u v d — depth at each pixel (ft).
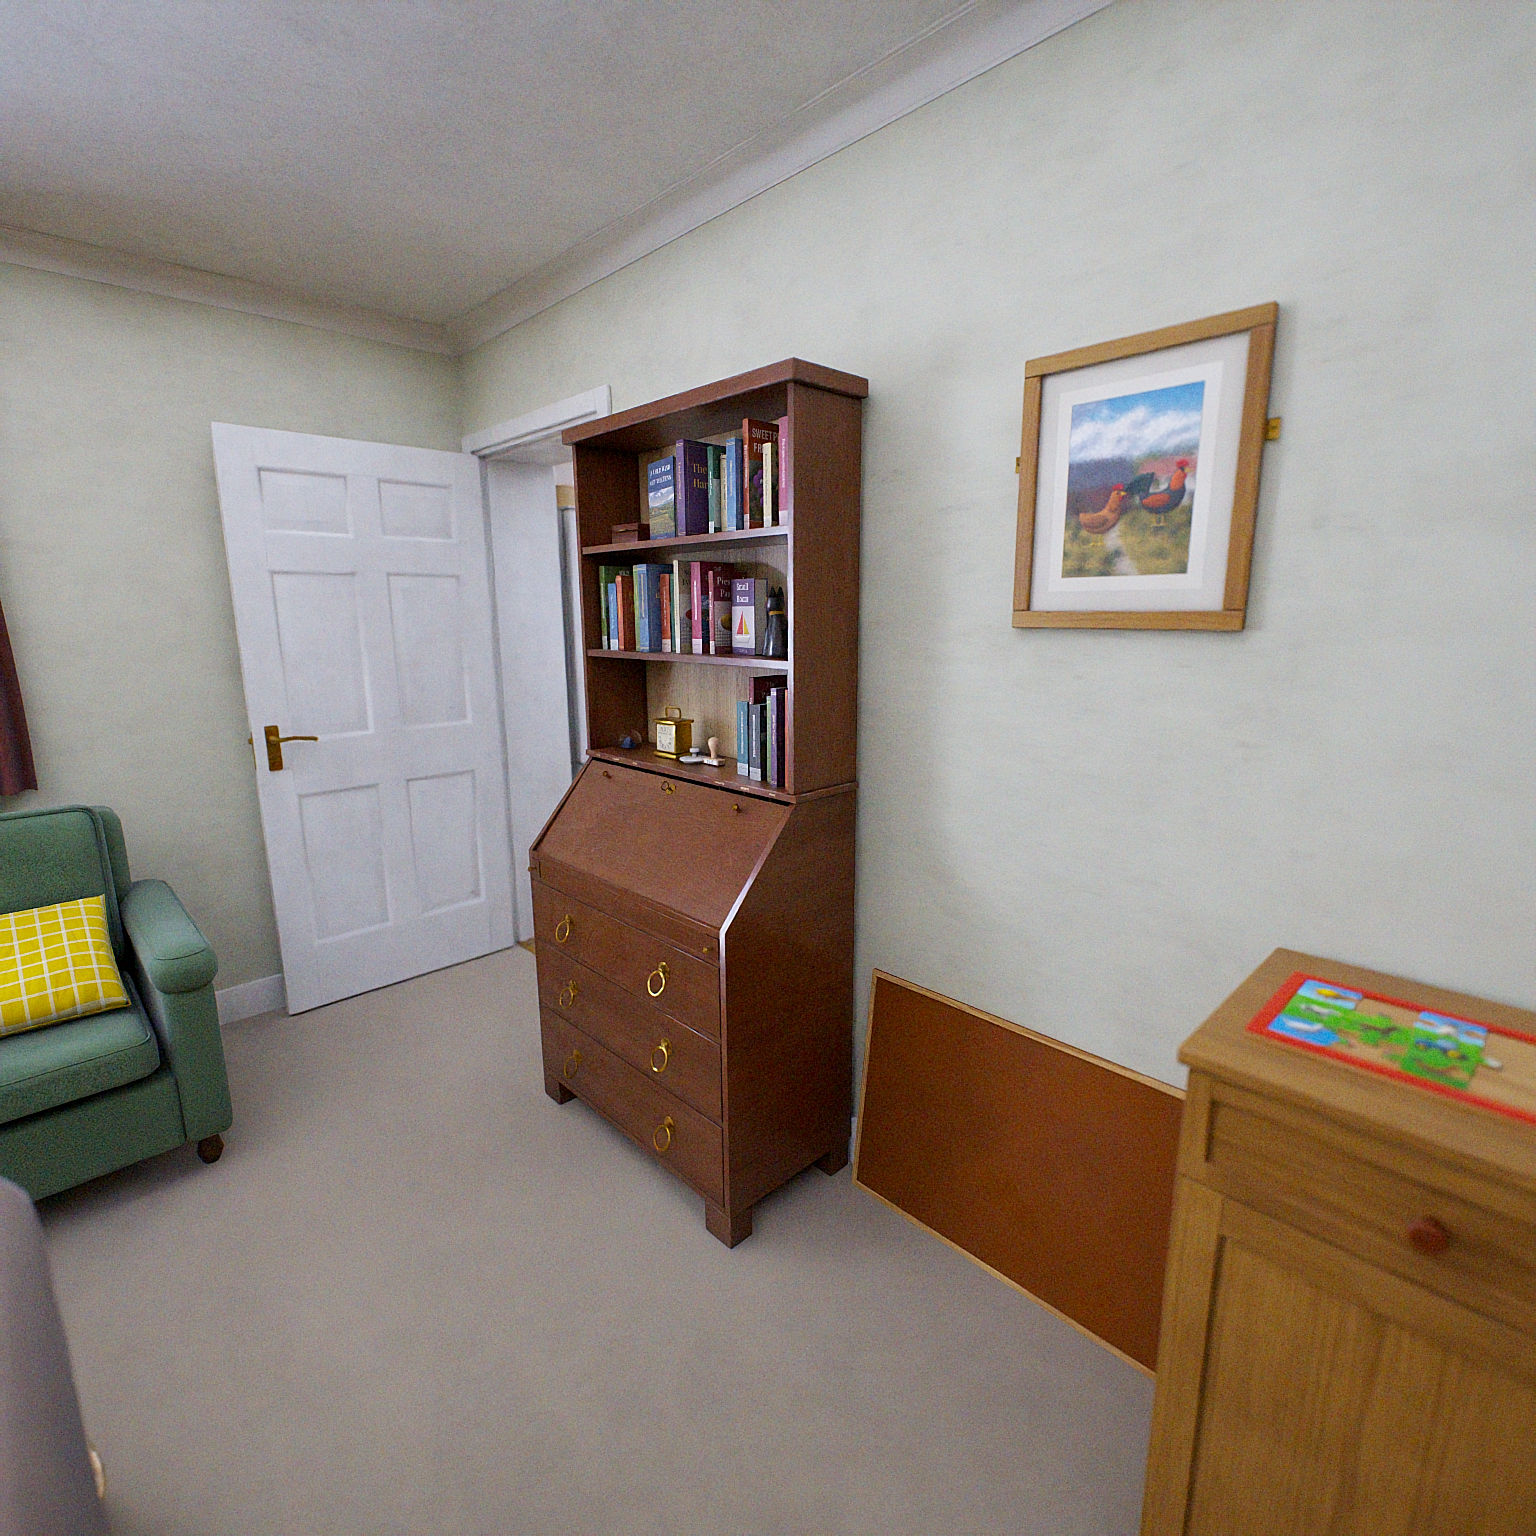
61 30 4.737
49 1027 6.332
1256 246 3.956
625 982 6.482
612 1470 4.436
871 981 6.435
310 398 9.073
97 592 8.031
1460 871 3.726
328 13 4.620
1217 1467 3.480
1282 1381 3.233
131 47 4.885
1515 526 3.434
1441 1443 2.868
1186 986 4.700
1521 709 3.500
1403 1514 2.987
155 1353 5.159
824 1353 5.121
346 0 4.523
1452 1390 2.822
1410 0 3.441
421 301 8.937
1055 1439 4.581
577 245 7.566
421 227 7.211
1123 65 4.267
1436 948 3.831
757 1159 6.017
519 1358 5.104
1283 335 3.928
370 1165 6.891
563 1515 4.217
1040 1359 5.068
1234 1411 3.391
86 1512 2.075
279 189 6.542
